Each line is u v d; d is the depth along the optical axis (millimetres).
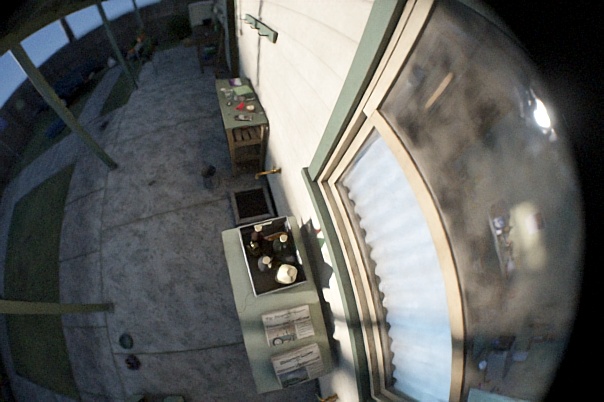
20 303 593
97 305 1482
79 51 2650
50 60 2090
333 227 864
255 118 1442
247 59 1447
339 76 454
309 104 728
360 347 705
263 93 1349
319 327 1055
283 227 1211
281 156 1372
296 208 1348
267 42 873
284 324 995
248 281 1132
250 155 1882
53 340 1494
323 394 1376
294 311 1016
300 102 795
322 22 362
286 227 1140
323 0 284
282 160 1372
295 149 1058
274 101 1155
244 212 1949
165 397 1419
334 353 1064
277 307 1090
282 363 910
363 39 271
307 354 923
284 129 1163
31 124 2862
